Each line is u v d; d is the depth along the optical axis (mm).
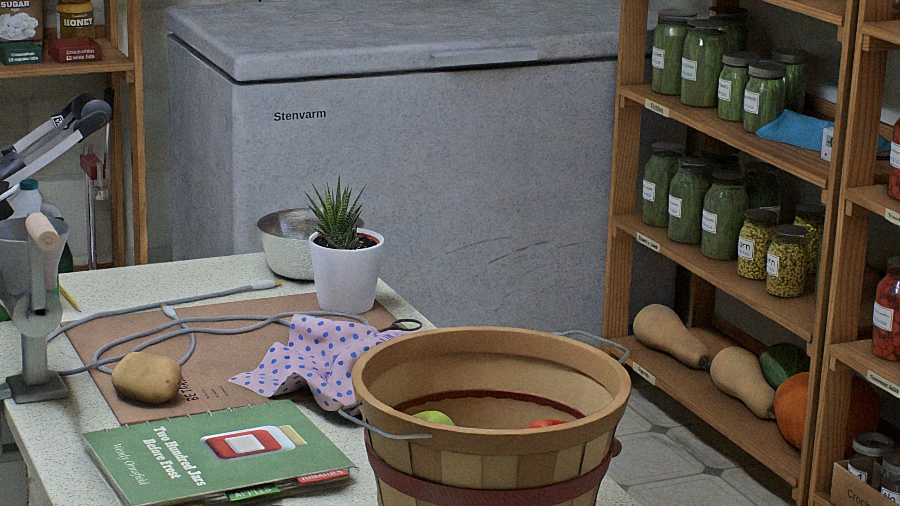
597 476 1733
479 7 4158
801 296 3477
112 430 2015
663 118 4039
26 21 4009
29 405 2132
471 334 1894
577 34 3889
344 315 2431
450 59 3735
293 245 2544
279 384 2193
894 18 3138
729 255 3666
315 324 2265
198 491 1874
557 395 1880
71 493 1912
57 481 1938
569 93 3920
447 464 1667
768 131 3469
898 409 3547
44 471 1961
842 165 3166
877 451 3192
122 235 4315
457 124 3831
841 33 3108
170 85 4090
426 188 3848
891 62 3454
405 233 3861
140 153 4026
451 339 1889
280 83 3639
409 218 3854
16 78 4153
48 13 4141
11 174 2247
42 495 1947
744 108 3493
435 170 3844
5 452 2169
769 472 3744
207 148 3848
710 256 3679
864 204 3087
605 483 1972
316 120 3695
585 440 1679
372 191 3798
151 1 4227
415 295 3919
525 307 4045
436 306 3949
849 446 3437
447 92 3798
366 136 3753
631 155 3934
